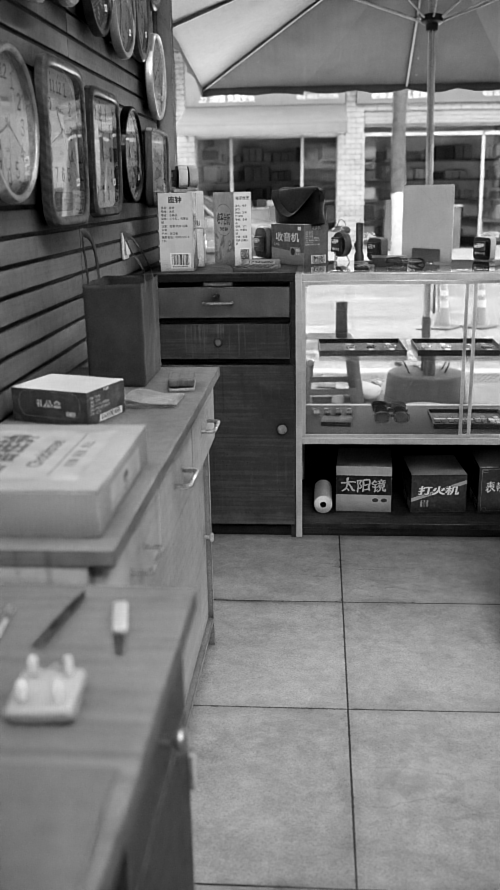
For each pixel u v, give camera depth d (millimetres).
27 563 1135
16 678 826
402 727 2104
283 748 2033
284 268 3179
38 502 1155
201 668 2232
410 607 2713
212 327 3071
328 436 3167
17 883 573
